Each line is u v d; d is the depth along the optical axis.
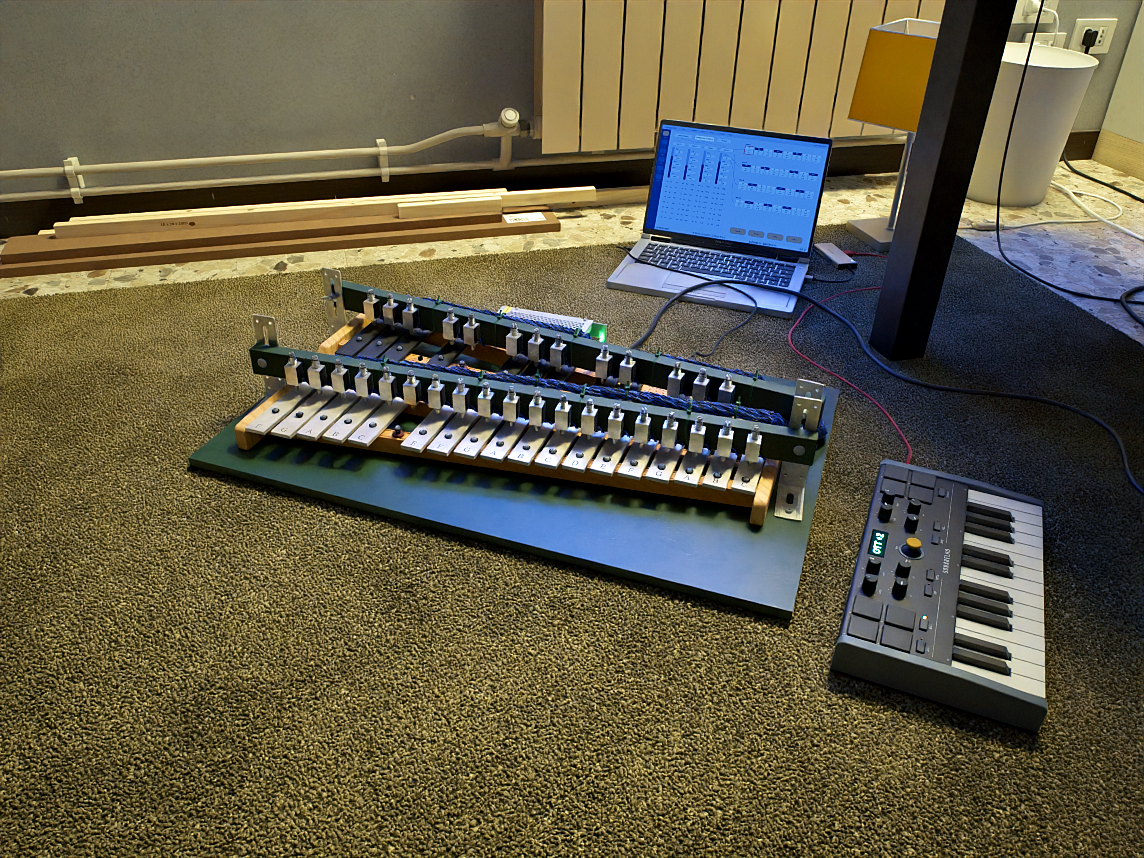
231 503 1.031
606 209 1.904
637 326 1.427
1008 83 1.863
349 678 0.823
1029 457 1.151
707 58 1.781
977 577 0.904
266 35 1.648
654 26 1.718
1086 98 2.240
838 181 2.108
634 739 0.777
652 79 1.772
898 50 1.543
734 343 1.388
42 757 0.743
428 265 1.605
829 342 1.401
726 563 0.942
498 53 1.783
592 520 0.995
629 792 0.732
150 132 1.678
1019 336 1.439
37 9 1.525
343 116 1.763
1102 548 1.006
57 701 0.791
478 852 0.686
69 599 0.895
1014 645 0.828
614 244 1.713
